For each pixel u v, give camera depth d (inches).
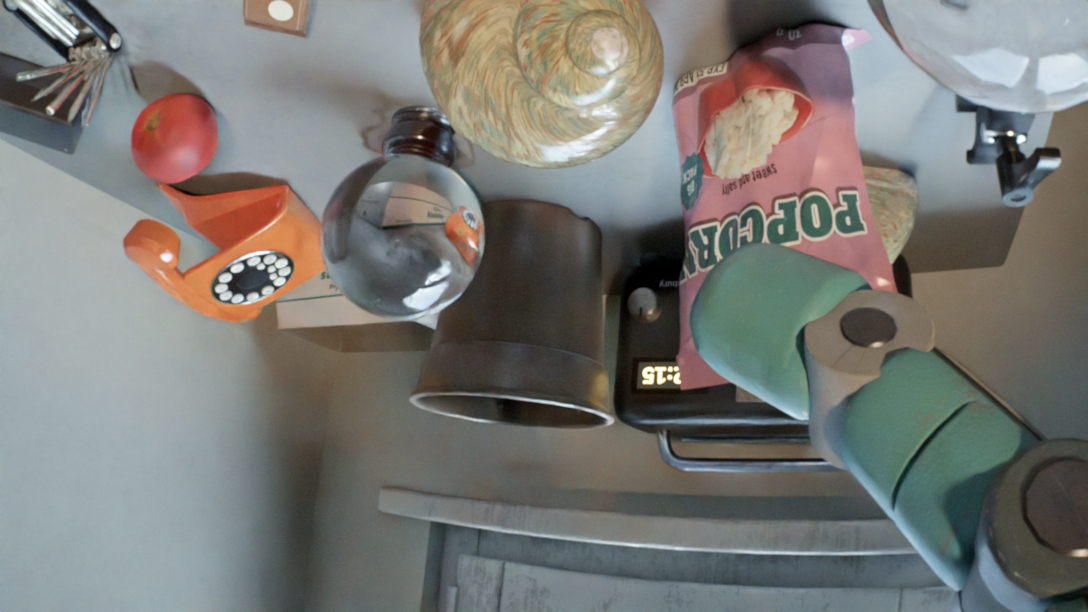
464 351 19.06
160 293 26.98
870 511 21.05
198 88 16.01
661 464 25.76
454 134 17.20
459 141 17.86
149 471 25.45
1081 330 18.60
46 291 21.94
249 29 13.59
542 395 18.16
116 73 15.27
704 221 12.41
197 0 12.55
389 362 34.45
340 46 14.14
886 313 3.40
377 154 18.97
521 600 26.75
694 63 13.50
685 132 13.78
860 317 3.46
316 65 14.89
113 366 24.53
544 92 10.85
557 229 20.57
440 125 16.30
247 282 22.77
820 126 10.64
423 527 30.14
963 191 16.38
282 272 23.38
